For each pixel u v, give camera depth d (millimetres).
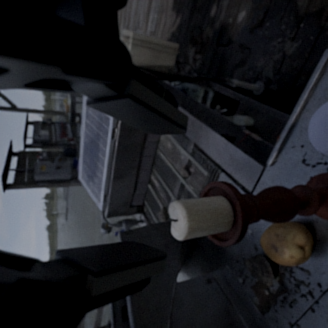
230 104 1812
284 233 361
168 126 91
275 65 1453
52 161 3608
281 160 430
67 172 3261
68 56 51
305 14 1299
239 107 1436
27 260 65
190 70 2299
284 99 1402
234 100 1772
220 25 1897
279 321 442
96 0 58
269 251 377
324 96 363
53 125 4667
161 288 506
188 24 2314
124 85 70
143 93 73
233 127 740
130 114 83
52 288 51
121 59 61
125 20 4084
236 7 1738
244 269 517
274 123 1218
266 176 460
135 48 1257
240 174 522
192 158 713
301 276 401
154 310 461
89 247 84
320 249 372
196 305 491
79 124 4374
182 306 482
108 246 89
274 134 1219
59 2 64
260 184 474
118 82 63
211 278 559
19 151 3632
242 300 519
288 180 418
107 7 60
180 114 90
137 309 455
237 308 503
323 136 344
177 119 89
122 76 64
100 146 888
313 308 384
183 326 448
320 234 371
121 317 649
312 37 1254
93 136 925
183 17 2394
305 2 1288
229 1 1806
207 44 2049
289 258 352
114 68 61
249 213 245
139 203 1045
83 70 54
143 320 440
